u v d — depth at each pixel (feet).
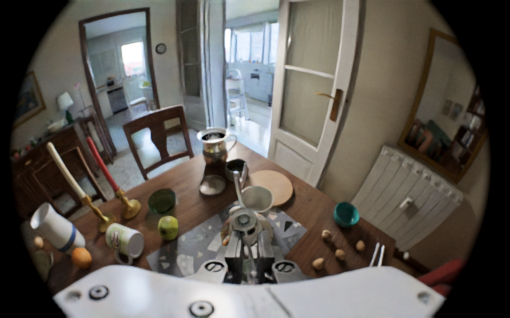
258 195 1.516
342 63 2.164
